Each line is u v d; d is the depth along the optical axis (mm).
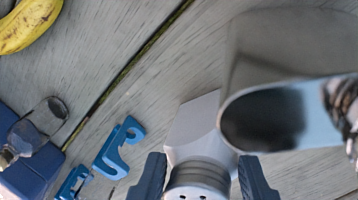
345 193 217
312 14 103
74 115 245
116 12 168
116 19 171
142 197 97
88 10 171
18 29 155
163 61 182
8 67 232
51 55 206
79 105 234
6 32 159
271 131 56
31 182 233
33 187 231
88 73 207
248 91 51
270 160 214
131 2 161
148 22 167
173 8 159
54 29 189
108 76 204
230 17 151
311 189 224
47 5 147
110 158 176
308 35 72
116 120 232
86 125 249
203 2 150
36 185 235
